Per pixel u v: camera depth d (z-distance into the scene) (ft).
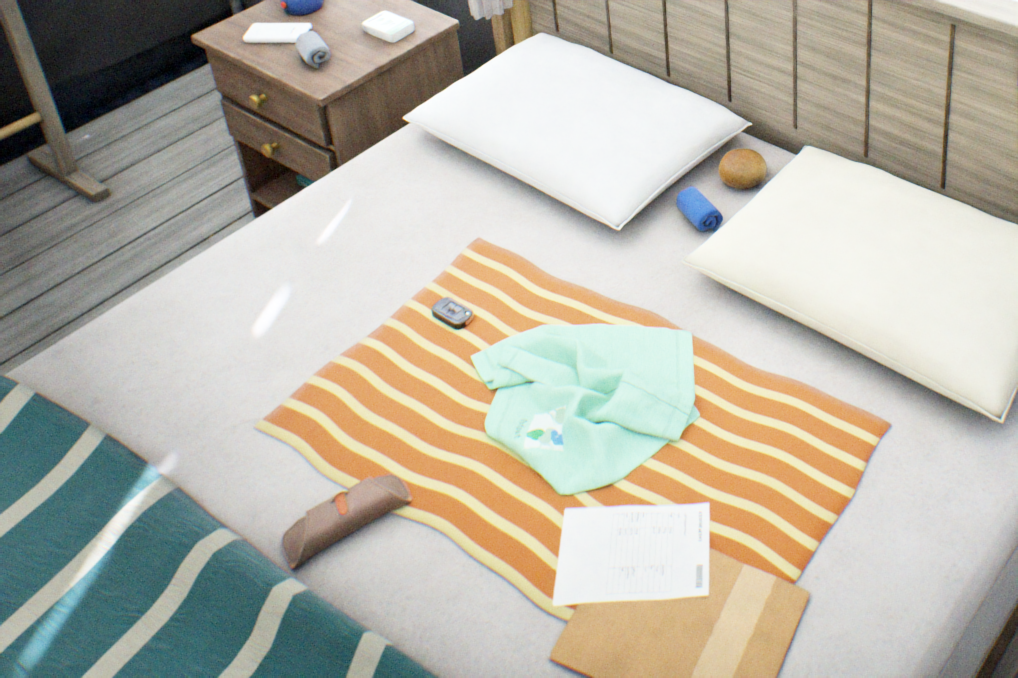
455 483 6.401
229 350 7.257
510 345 7.071
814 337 7.121
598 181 7.833
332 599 5.934
